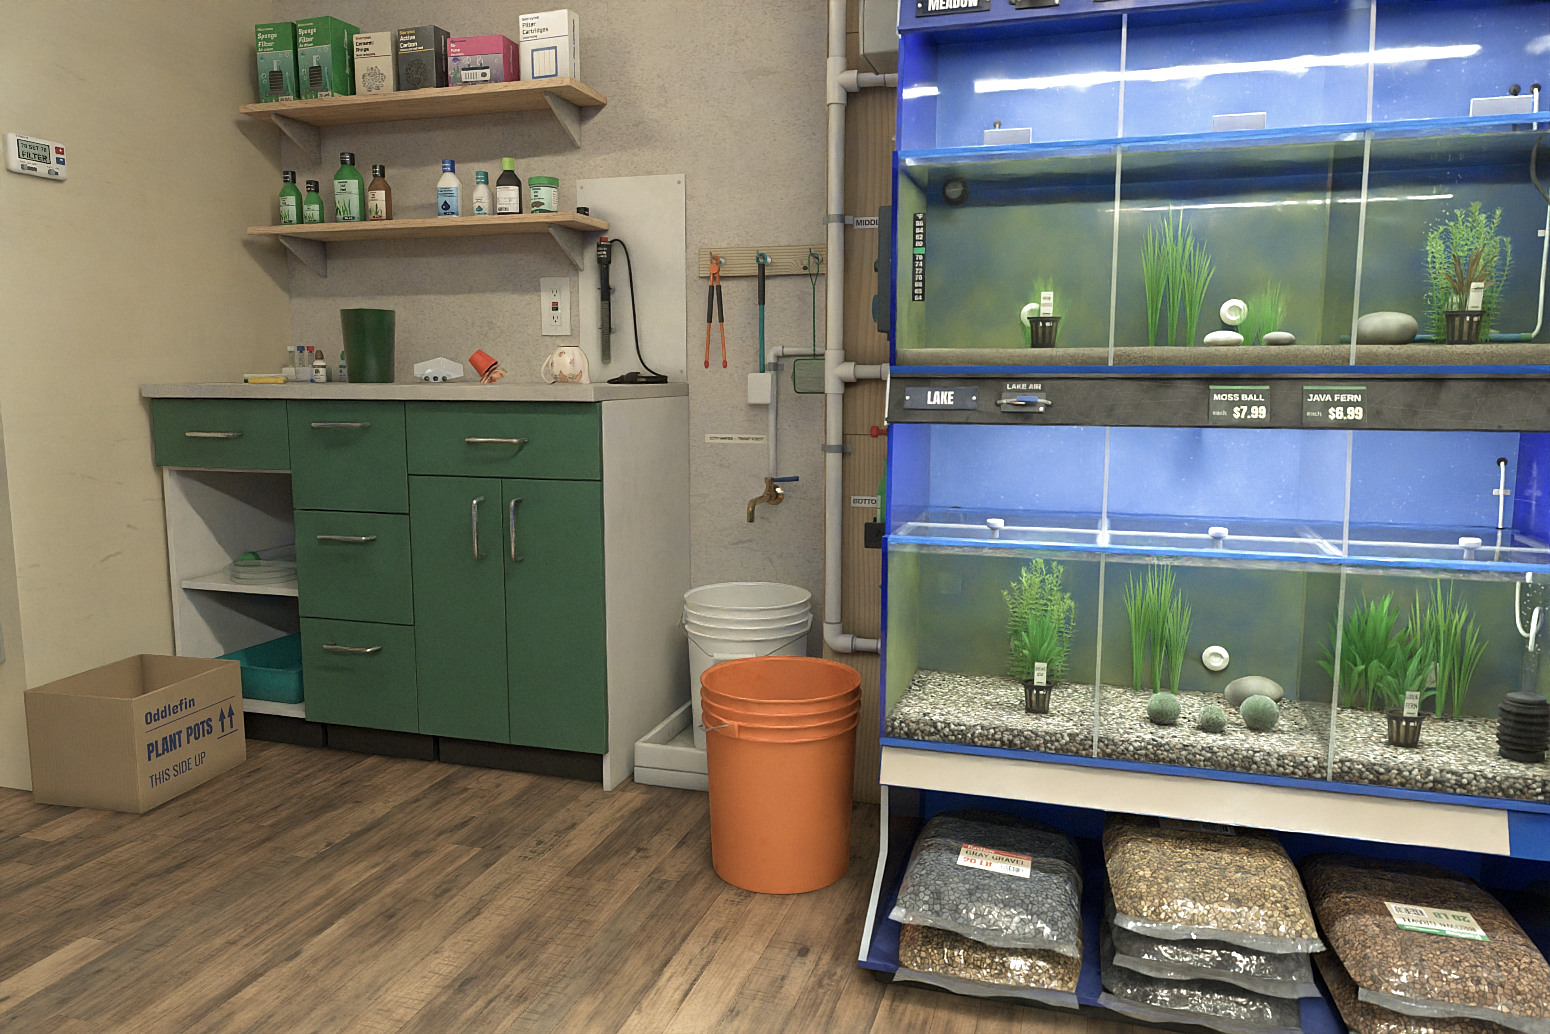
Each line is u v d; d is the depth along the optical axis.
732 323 2.736
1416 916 1.522
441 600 2.476
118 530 2.608
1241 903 1.459
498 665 2.453
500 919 1.865
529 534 2.388
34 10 2.359
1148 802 1.623
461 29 2.854
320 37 2.795
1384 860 1.709
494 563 2.423
